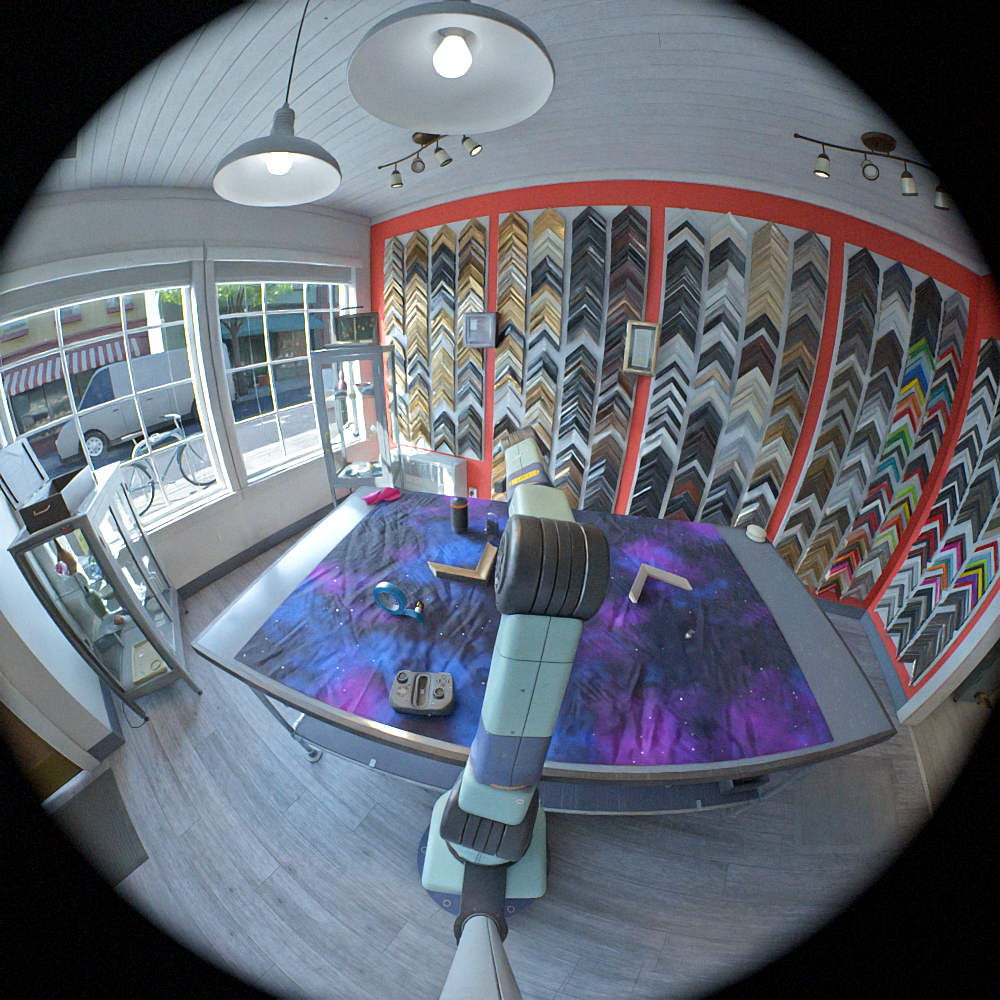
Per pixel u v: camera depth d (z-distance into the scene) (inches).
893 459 44.52
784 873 17.38
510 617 11.29
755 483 67.58
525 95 12.07
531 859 14.21
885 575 52.65
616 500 90.70
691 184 48.00
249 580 78.97
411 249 87.48
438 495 57.35
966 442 26.91
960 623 22.30
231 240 55.25
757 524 70.48
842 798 23.21
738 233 47.68
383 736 20.59
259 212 57.85
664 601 34.30
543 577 10.61
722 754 17.56
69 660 26.92
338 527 47.01
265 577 35.55
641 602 34.39
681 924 16.53
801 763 14.78
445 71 9.58
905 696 31.25
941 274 21.37
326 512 112.48
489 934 6.34
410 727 21.51
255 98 21.76
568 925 19.84
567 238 67.64
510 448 23.40
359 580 36.82
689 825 30.35
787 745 16.39
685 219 52.18
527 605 10.87
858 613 59.73
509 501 16.80
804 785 28.99
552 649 11.19
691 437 72.67
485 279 82.33
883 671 42.18
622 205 58.09
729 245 50.09
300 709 22.05
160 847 17.16
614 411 80.21
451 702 22.75
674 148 39.47
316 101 27.63
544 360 83.84
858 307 38.97
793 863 18.11
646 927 17.54
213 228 49.61
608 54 19.54
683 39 12.97
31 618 20.24
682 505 79.96
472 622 32.09
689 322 62.53
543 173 61.07
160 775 27.85
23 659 15.01
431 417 110.93
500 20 5.40
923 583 37.04
